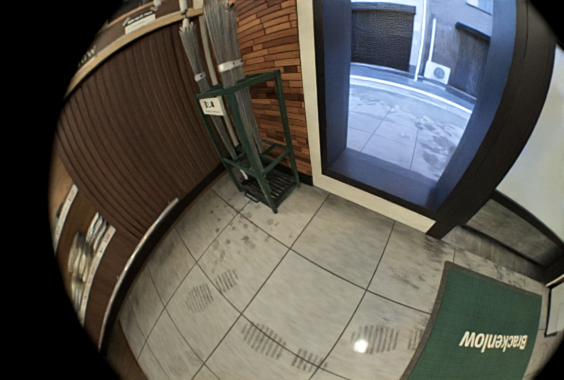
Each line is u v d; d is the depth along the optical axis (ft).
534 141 0.605
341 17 0.879
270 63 1.251
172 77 1.085
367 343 1.092
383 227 1.951
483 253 1.516
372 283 1.515
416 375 0.719
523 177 0.889
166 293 1.204
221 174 2.714
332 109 1.510
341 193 2.230
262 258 1.716
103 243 0.583
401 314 1.255
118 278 0.731
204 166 2.218
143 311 0.850
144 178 1.265
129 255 1.062
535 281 0.821
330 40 0.961
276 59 1.198
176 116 1.425
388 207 1.924
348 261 1.694
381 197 1.844
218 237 1.866
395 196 1.713
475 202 1.144
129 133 0.847
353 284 1.523
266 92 1.567
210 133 1.544
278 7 0.734
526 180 0.869
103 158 0.549
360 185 1.895
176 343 0.772
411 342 1.023
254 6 0.743
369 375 0.836
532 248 1.028
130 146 0.920
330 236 1.902
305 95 1.412
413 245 1.762
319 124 1.573
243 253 1.744
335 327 1.229
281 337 1.143
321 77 1.178
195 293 1.322
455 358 0.713
